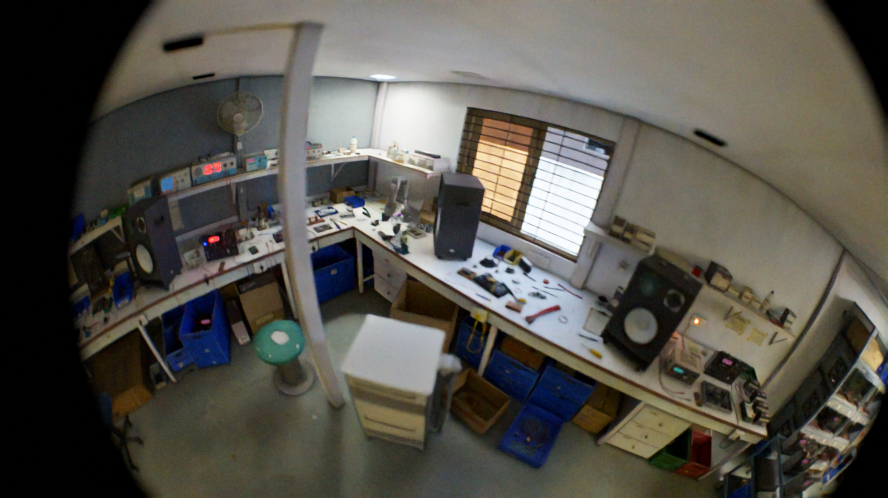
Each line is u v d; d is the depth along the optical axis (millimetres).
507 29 676
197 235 1539
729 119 651
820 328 965
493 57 1101
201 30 251
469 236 2168
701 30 272
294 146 808
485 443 1665
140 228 632
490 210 2586
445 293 2022
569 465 1550
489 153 2414
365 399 1216
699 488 1163
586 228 1902
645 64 605
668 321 1299
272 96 1745
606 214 1962
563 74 1122
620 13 369
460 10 562
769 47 165
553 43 715
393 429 1347
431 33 814
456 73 1719
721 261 1574
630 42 498
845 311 717
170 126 882
